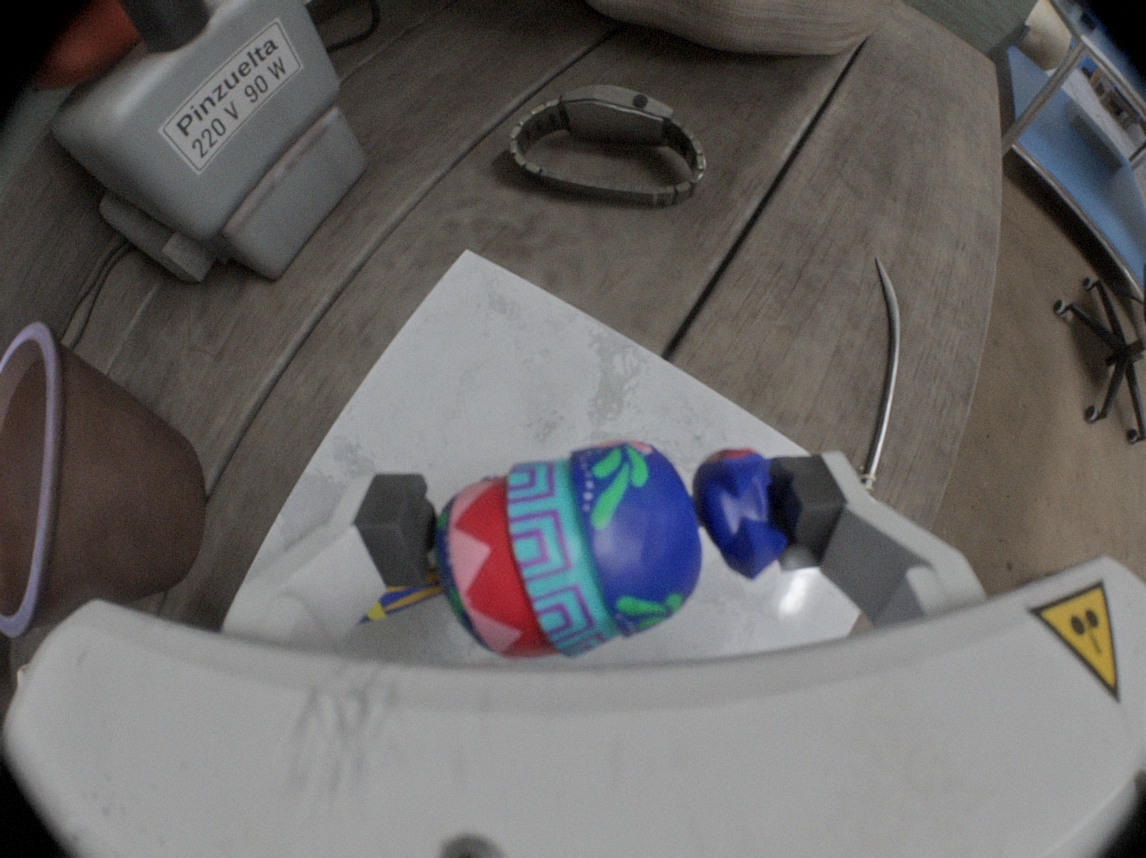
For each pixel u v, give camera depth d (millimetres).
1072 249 1200
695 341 187
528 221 200
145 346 194
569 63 231
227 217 148
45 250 159
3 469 96
